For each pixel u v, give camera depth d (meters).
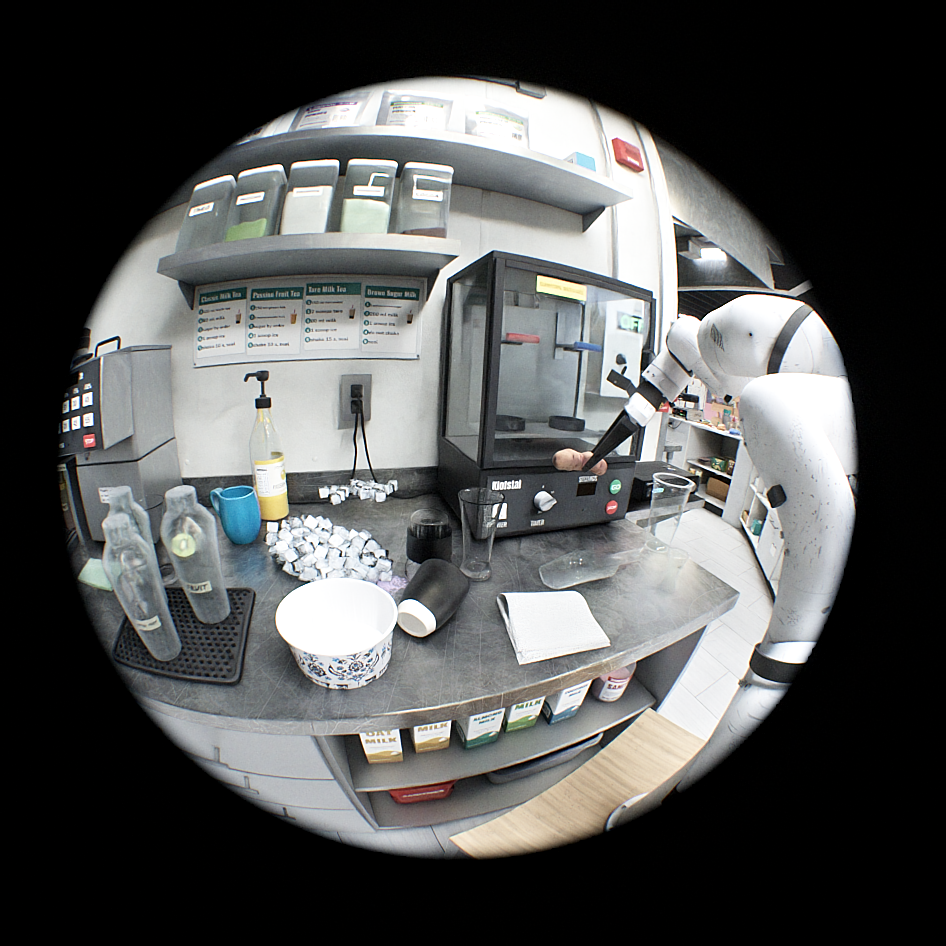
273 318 0.770
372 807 0.643
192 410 0.773
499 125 0.611
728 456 3.618
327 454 0.924
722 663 1.296
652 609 0.534
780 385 0.170
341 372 0.874
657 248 1.025
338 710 0.339
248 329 0.756
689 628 0.496
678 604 0.540
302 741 0.344
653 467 1.135
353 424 0.922
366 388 0.865
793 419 0.150
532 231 0.895
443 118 0.573
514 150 0.586
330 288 0.791
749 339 0.230
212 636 0.398
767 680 0.122
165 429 0.658
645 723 0.465
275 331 0.781
